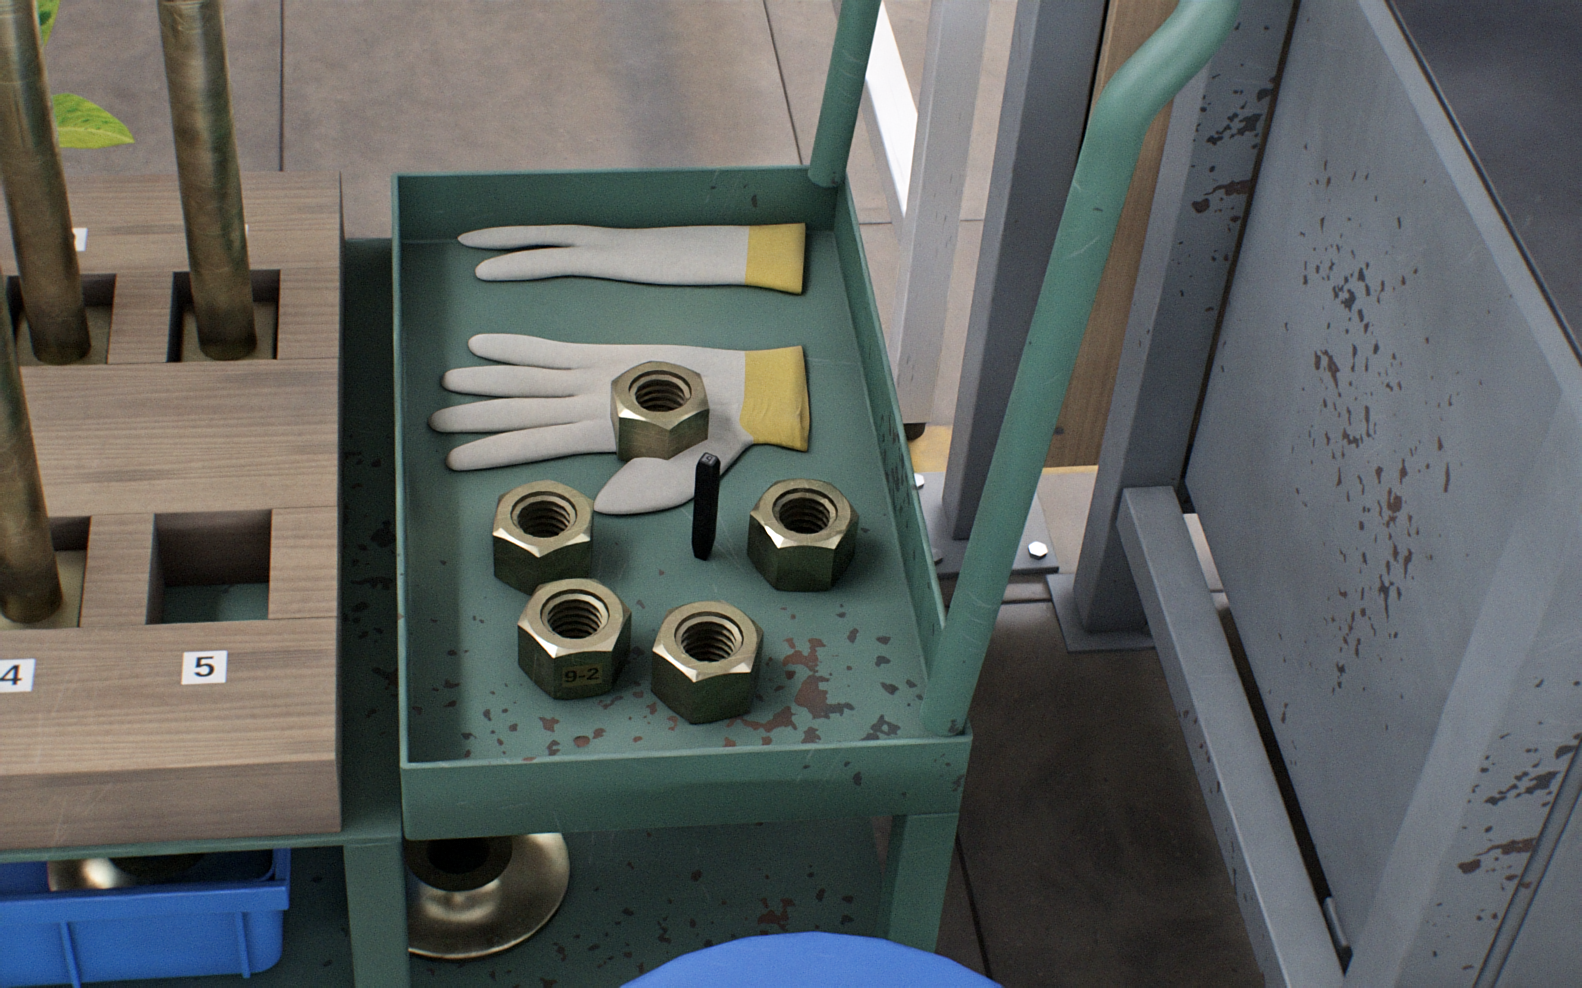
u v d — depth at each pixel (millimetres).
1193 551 1903
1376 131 1535
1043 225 1899
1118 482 1946
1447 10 1262
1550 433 1201
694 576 1490
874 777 1354
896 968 1241
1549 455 1204
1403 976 1427
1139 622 2062
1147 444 1921
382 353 1613
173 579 1453
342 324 1589
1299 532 1702
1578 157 1179
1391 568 1544
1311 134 1644
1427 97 1251
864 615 1477
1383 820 1576
